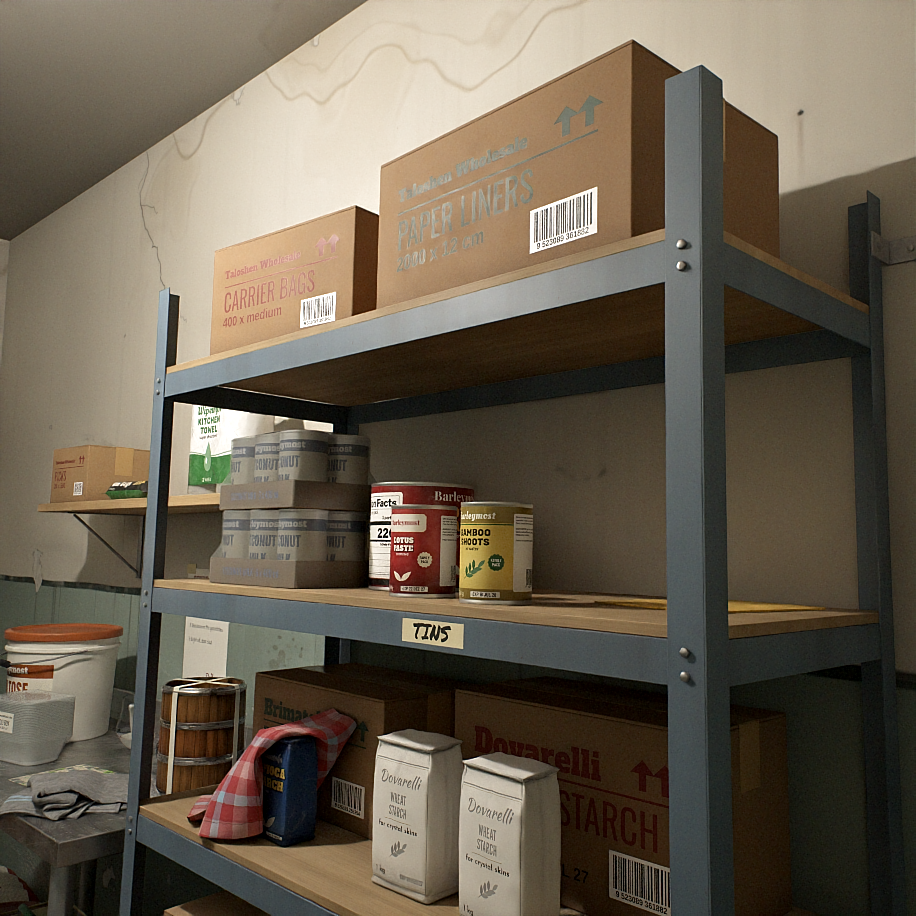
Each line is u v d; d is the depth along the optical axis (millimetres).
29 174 2899
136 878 1452
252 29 2053
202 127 2445
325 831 1313
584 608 953
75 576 2786
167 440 1535
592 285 862
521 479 1488
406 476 1700
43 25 2065
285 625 1181
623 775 1015
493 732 1157
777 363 1155
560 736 1082
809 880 1093
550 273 902
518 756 1124
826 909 1077
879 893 1016
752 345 1183
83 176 2901
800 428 1151
